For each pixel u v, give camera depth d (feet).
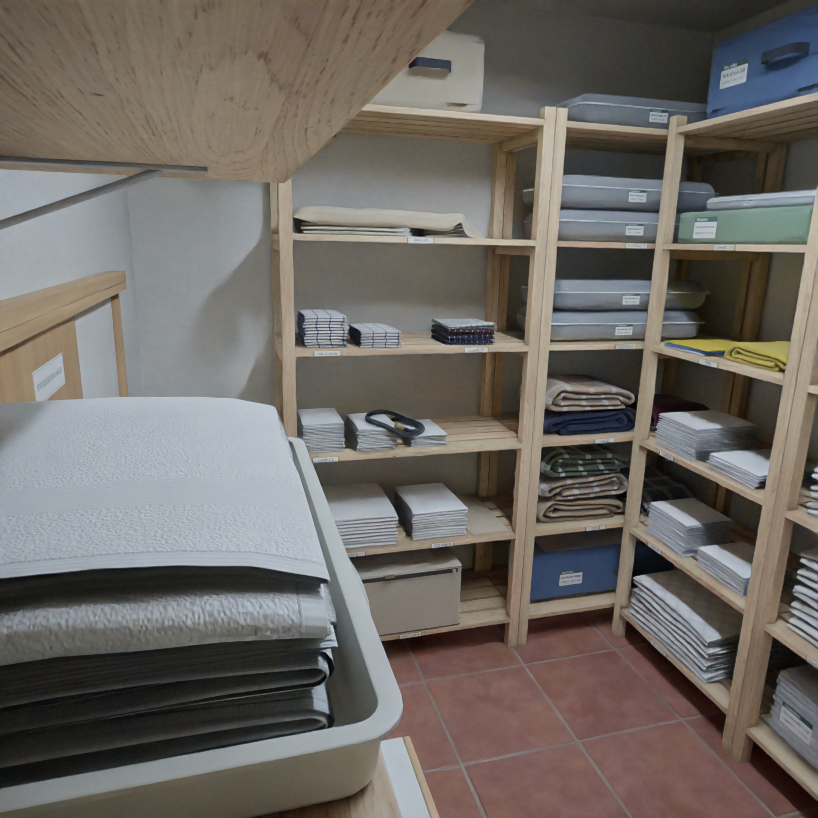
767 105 6.152
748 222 6.554
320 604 1.043
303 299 8.326
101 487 1.234
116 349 6.246
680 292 8.295
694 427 7.481
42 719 0.984
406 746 3.160
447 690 7.909
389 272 8.549
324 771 0.953
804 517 6.013
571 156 8.850
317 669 1.096
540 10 8.252
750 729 6.754
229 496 1.244
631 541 8.703
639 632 9.204
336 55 0.718
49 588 0.939
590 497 8.922
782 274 8.076
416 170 8.318
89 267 5.260
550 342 8.071
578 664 8.462
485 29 8.123
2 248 3.237
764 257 8.163
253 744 0.908
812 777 6.155
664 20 8.565
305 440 7.433
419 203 8.434
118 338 6.227
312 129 1.198
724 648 7.419
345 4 0.563
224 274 7.985
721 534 7.937
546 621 9.416
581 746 7.083
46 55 0.747
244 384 8.386
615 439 8.422
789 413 6.062
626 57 8.719
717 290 9.161
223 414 1.781
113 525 1.080
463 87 6.948
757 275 8.228
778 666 7.763
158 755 1.030
